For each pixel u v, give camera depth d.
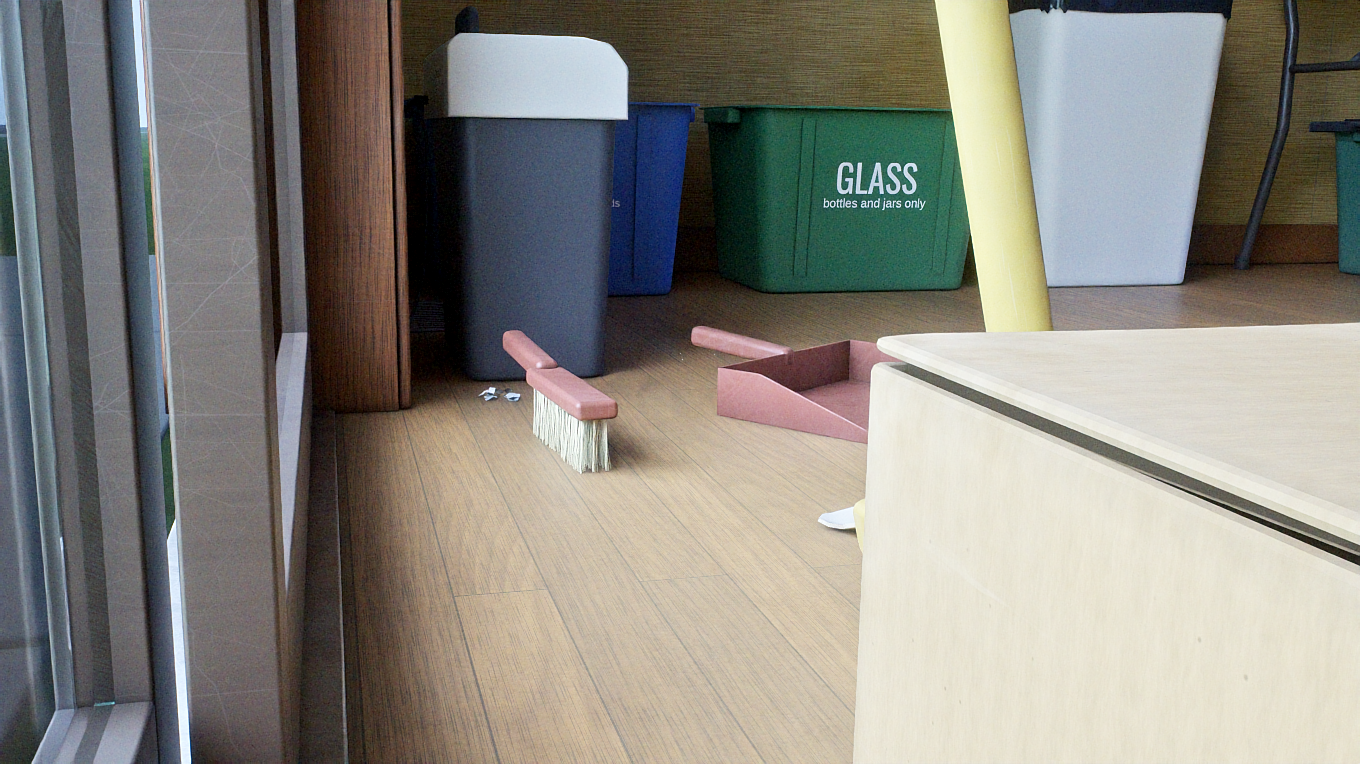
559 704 0.613
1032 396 0.181
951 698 0.207
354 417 1.211
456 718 0.597
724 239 2.375
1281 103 2.608
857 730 0.245
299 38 1.151
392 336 1.224
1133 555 0.158
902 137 2.178
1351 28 2.819
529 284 1.376
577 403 1.008
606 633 0.700
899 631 0.225
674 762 0.558
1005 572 0.188
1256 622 0.137
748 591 0.768
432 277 2.205
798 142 2.132
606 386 1.378
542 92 1.327
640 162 2.066
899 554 0.223
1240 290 2.358
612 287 2.114
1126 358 0.210
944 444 0.206
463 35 1.295
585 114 1.343
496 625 0.709
